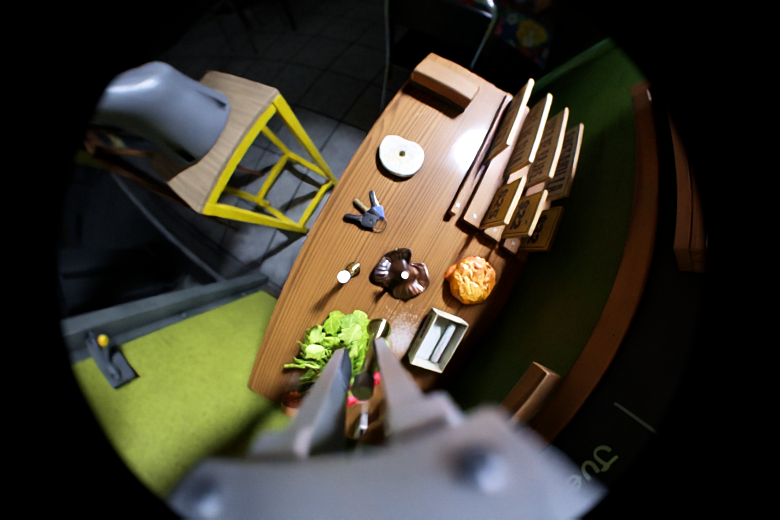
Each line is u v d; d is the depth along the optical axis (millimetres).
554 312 196
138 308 316
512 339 244
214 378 388
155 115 167
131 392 179
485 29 295
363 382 93
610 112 154
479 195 263
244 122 316
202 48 882
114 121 106
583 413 87
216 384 376
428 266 289
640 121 84
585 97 220
